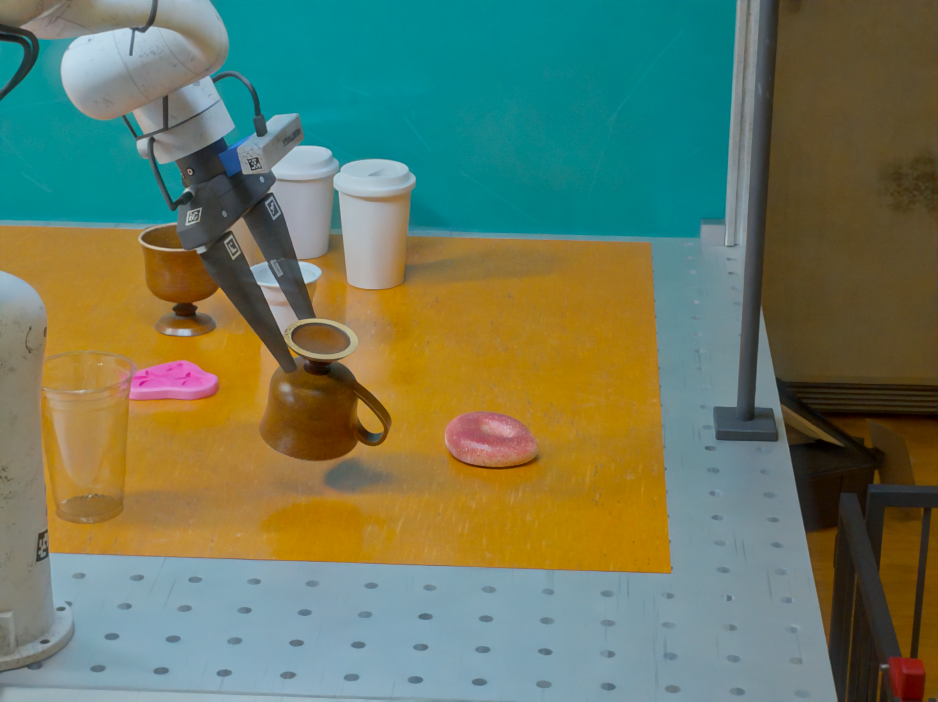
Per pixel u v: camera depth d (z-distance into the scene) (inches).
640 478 81.72
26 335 65.32
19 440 66.55
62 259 104.27
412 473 81.97
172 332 94.97
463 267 103.68
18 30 59.24
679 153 106.57
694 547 76.50
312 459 79.54
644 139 106.41
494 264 104.12
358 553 75.79
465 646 69.83
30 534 67.91
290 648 69.63
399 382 90.29
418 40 105.25
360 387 79.85
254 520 78.14
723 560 75.59
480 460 82.24
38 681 67.60
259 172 74.80
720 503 79.84
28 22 60.30
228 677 67.91
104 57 71.84
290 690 67.20
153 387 88.32
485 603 72.53
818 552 153.18
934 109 162.92
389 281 100.67
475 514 78.74
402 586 73.61
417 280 101.93
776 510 79.33
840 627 95.56
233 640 70.31
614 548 76.31
